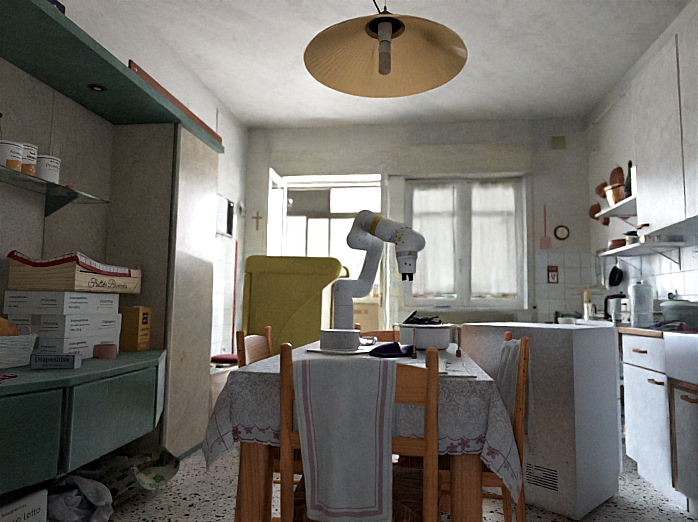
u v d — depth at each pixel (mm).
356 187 5344
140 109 2697
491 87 4198
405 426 1239
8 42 2018
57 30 1922
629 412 2819
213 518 2164
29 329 2097
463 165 4898
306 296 3435
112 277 2387
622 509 2331
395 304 4910
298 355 1760
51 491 2049
